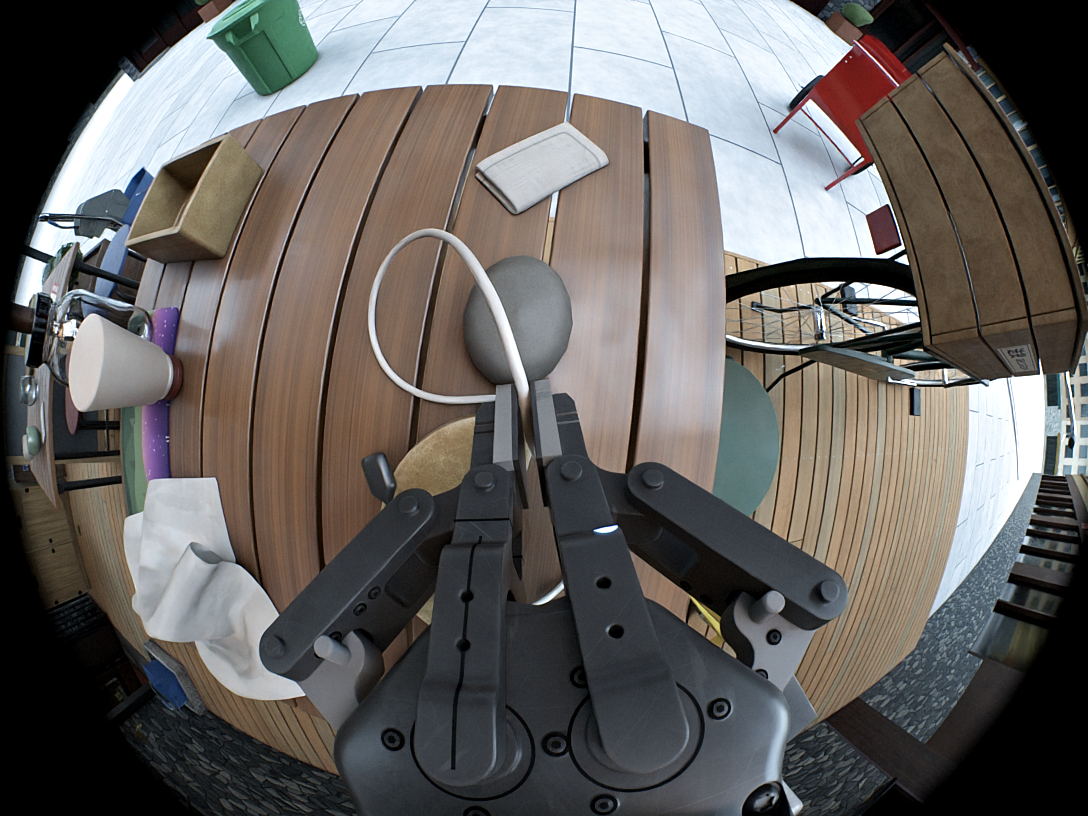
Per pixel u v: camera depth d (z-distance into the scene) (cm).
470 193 19.4
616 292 20.2
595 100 20.7
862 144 86.3
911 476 111.2
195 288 16.7
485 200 19.5
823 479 101.9
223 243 16.4
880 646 109.9
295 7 51.3
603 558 5.6
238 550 16.7
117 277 28.3
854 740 71.2
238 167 14.5
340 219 18.4
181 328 16.5
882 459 107.3
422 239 19.0
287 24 57.6
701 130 21.7
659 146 21.1
